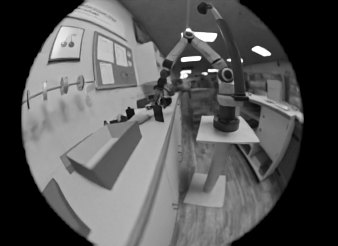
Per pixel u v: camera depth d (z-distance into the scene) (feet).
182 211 1.760
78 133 1.094
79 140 1.094
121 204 0.321
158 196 0.529
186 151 4.807
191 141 5.618
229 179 2.315
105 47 1.520
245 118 3.384
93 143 0.852
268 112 1.346
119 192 0.408
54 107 0.601
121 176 0.551
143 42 4.015
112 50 1.823
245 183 1.712
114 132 1.178
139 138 1.041
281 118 0.712
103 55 1.539
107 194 0.375
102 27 1.088
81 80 0.865
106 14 0.834
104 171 0.424
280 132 0.743
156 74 3.414
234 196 1.518
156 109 1.526
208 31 4.520
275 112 0.987
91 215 0.164
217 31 4.096
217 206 1.484
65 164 0.476
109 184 0.421
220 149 1.465
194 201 2.005
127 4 1.234
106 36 1.384
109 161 0.497
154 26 4.200
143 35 4.068
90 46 1.065
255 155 2.098
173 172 1.311
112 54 1.865
